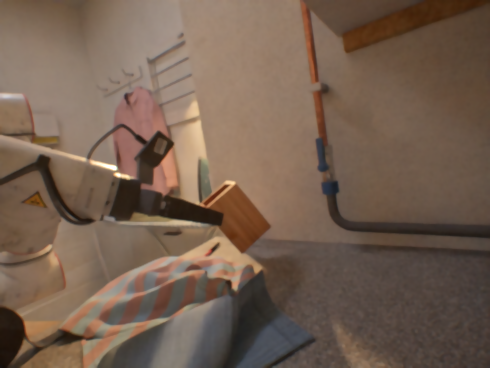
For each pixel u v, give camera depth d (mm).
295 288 387
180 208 375
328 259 463
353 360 245
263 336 292
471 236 384
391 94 437
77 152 1922
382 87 442
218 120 651
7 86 1626
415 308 300
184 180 1686
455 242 424
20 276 654
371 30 421
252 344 283
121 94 1899
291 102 537
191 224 1124
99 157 2047
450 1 363
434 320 277
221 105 638
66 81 1899
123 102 1755
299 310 334
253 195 633
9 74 1639
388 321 287
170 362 248
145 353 267
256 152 606
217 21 601
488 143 381
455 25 378
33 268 667
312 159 534
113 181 361
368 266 414
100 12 1863
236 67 595
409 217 455
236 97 610
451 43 384
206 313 291
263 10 535
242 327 314
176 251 1868
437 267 376
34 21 1769
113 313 379
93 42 1978
